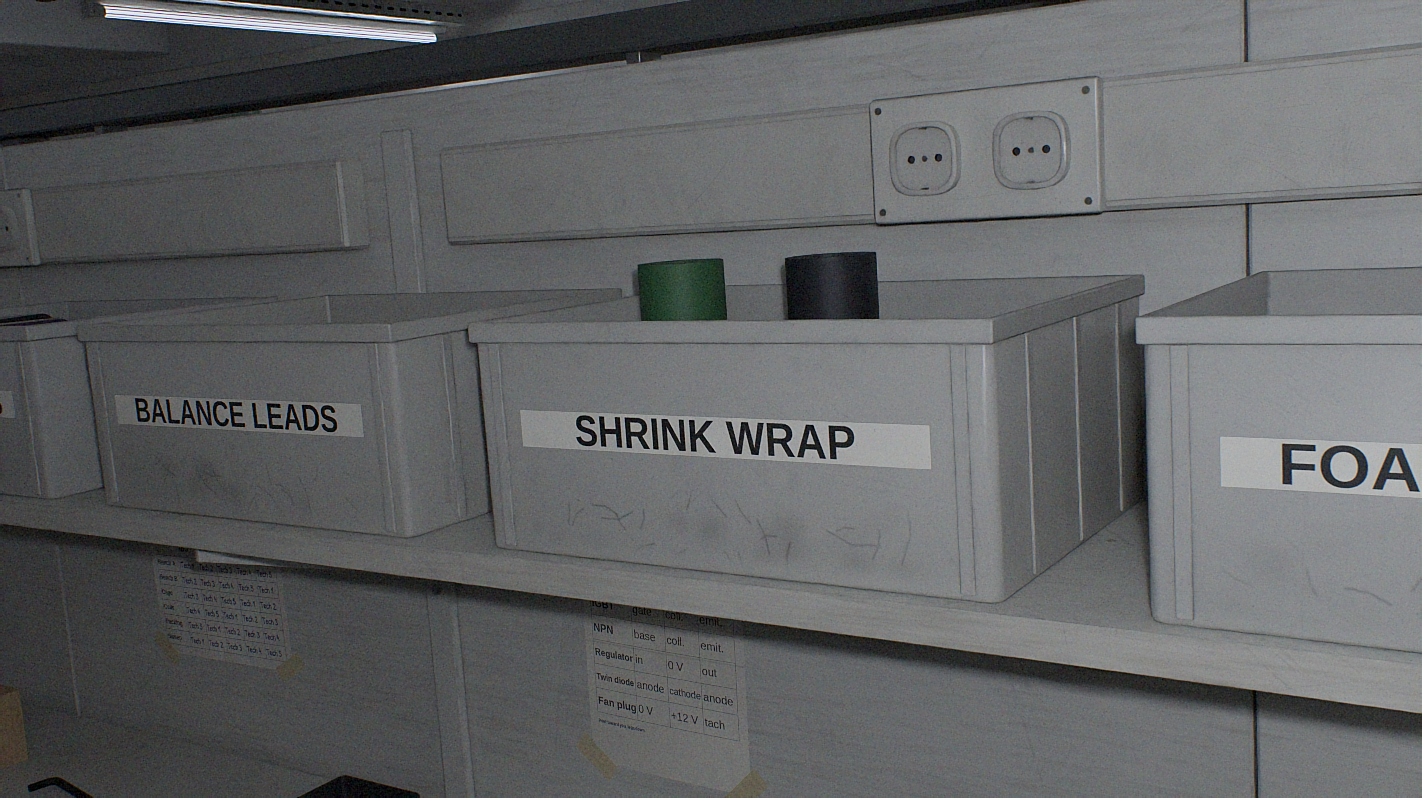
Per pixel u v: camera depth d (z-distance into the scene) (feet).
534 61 3.672
